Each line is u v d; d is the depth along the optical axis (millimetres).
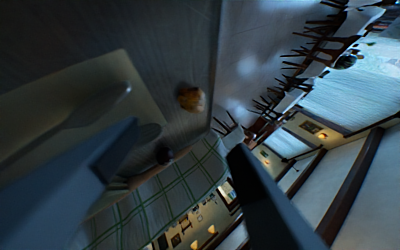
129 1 56
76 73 56
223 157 223
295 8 1247
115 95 58
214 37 96
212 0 77
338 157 2766
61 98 62
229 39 1030
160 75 96
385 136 2086
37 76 54
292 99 2260
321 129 3376
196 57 104
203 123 214
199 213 4444
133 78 76
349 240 1212
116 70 66
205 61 113
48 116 65
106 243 162
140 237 163
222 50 1076
